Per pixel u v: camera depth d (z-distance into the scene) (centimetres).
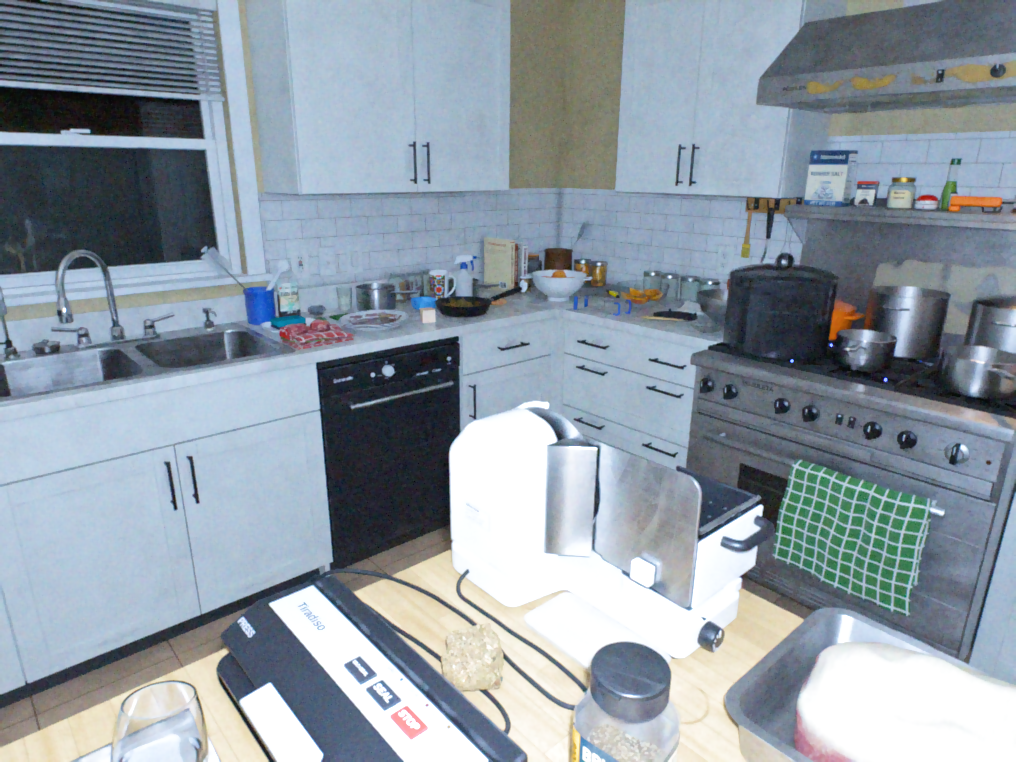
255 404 211.0
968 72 172.3
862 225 241.9
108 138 225.3
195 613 214.3
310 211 271.5
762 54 234.1
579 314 281.8
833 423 197.1
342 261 286.2
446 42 258.6
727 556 82.4
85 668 204.4
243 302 260.6
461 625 87.8
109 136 225.4
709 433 223.3
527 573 89.8
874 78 188.7
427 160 260.3
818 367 208.2
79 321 225.4
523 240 352.7
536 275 313.8
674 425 259.4
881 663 65.7
